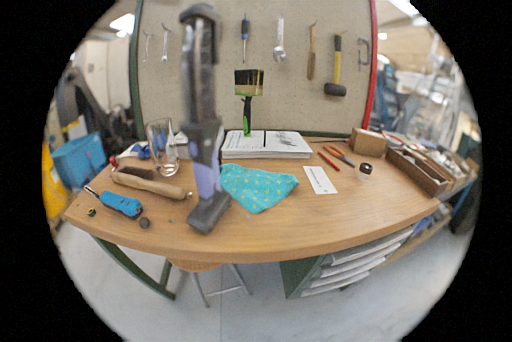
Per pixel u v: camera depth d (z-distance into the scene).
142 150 0.470
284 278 0.678
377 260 0.446
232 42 0.505
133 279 0.669
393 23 2.684
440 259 0.632
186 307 0.625
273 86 0.623
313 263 0.365
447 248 0.684
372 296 0.646
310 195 0.351
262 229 0.266
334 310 0.631
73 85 0.752
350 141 0.637
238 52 0.532
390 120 2.321
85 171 1.164
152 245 0.210
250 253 0.227
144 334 0.343
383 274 0.775
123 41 1.442
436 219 0.868
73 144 1.324
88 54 0.943
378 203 0.319
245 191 0.350
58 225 0.624
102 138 1.756
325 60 0.566
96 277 0.510
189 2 0.359
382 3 1.927
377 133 0.584
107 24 1.897
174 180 0.378
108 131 1.789
